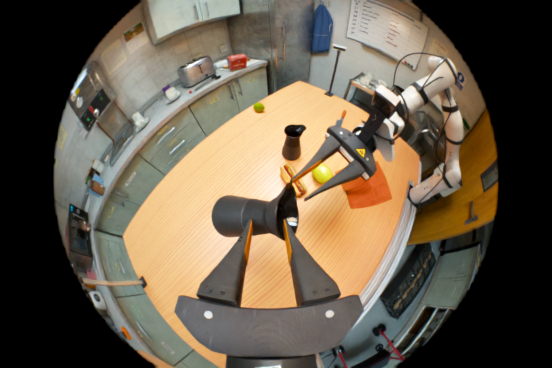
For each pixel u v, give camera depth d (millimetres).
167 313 271
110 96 293
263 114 774
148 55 420
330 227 478
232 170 605
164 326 287
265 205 202
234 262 106
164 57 566
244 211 208
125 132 625
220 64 908
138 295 345
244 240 141
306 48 971
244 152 648
